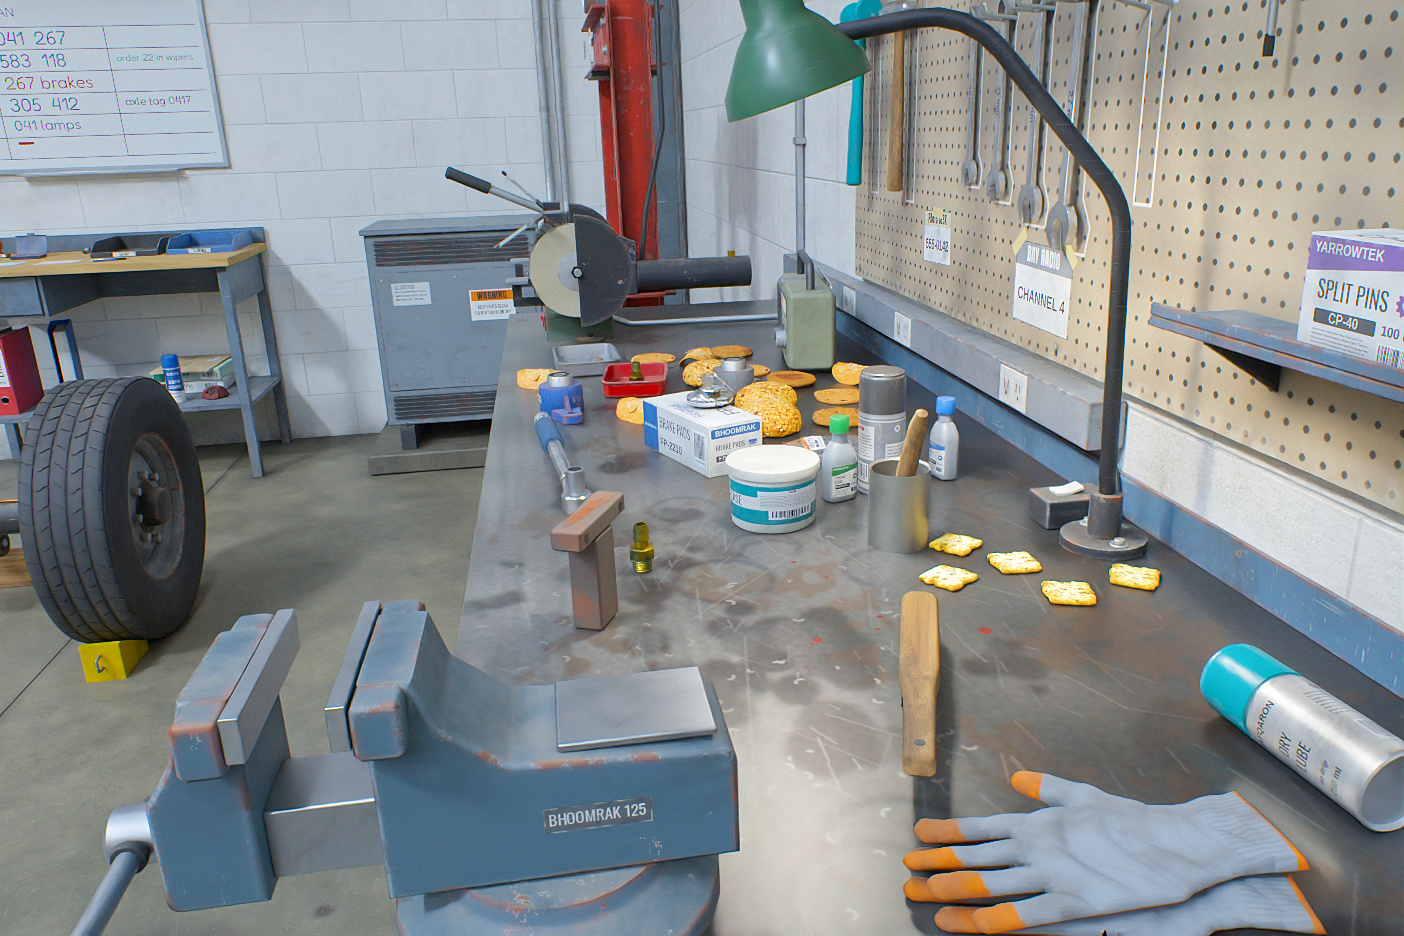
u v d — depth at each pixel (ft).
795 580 3.451
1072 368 4.240
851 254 7.426
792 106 8.794
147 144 14.480
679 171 15.519
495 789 1.829
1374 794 2.133
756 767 2.448
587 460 4.787
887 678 2.823
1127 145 3.715
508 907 1.847
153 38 14.106
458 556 11.364
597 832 1.890
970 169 4.987
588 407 5.713
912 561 3.571
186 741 1.637
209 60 14.297
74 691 8.787
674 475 4.541
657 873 1.956
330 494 13.493
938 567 3.467
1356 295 2.382
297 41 14.456
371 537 11.987
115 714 8.410
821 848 2.167
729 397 4.722
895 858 2.130
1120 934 1.887
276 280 15.354
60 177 14.479
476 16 14.733
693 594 3.371
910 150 5.894
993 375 4.778
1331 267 2.458
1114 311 3.382
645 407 4.913
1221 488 3.442
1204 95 3.265
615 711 1.956
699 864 2.031
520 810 1.850
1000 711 2.648
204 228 14.980
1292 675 2.406
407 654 1.832
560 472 4.398
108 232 14.788
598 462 4.753
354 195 15.179
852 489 4.161
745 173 11.051
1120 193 3.271
